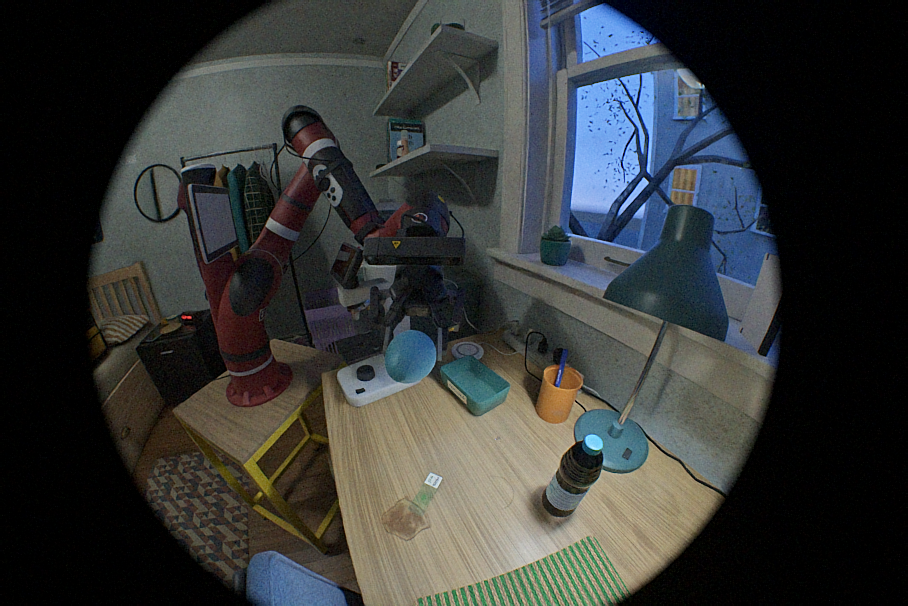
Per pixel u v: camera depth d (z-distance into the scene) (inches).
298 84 52.94
